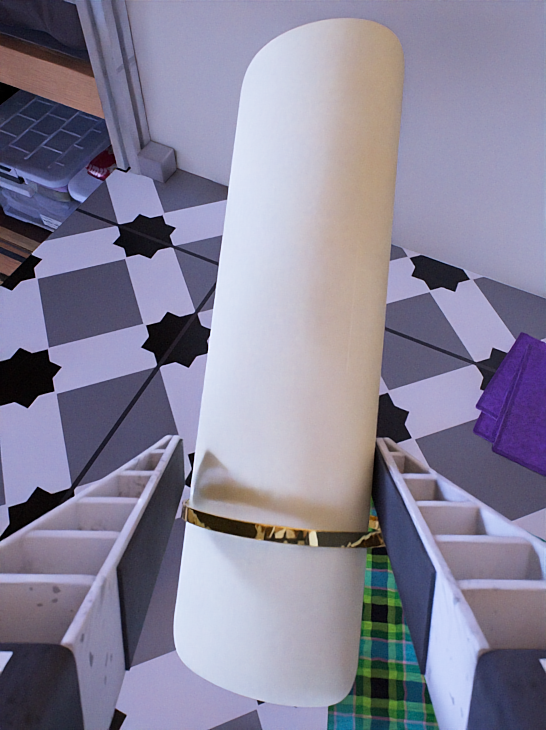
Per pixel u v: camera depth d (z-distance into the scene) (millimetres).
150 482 129
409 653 467
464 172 604
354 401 146
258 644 138
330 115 157
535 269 662
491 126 552
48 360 613
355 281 150
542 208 596
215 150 738
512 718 68
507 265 675
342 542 139
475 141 571
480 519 120
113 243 713
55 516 115
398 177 646
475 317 668
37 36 1306
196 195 768
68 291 668
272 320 152
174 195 767
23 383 596
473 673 79
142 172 780
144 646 464
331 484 142
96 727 88
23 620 94
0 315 645
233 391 156
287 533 136
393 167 161
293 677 135
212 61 634
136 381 603
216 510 151
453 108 554
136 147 751
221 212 752
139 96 714
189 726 434
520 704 69
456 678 86
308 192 155
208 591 148
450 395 607
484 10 477
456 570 108
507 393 605
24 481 537
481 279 702
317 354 147
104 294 667
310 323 148
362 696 449
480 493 547
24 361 612
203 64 643
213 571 148
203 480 159
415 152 611
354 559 142
